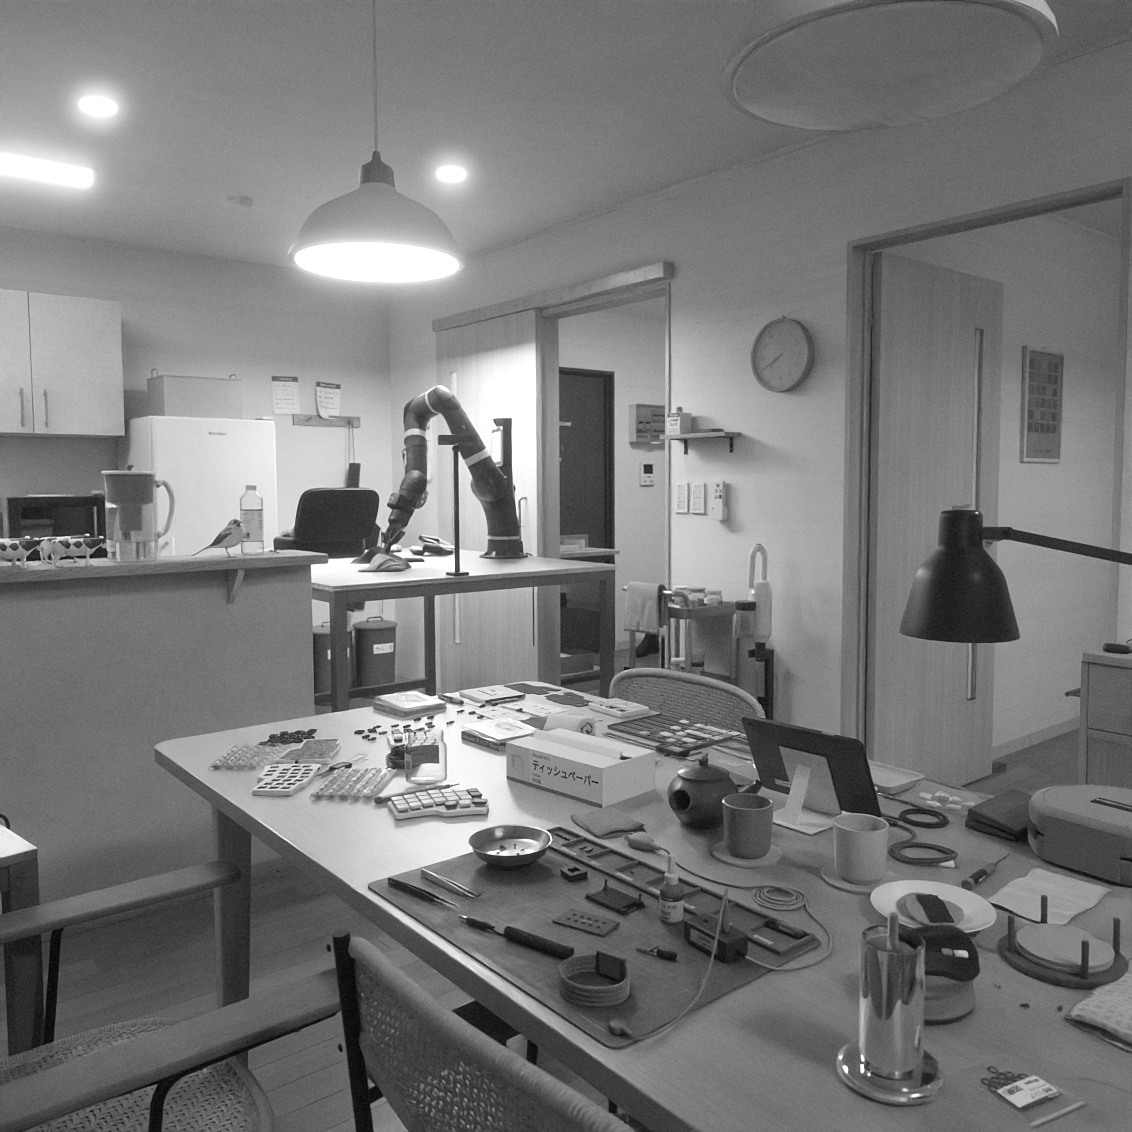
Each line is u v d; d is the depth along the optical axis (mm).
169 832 2721
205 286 4958
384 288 5602
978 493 3739
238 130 3203
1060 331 4350
